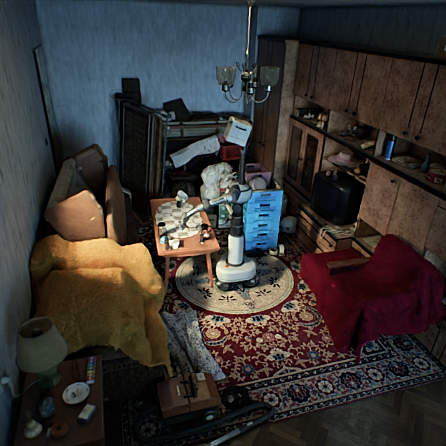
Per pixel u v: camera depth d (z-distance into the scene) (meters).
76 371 2.255
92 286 2.684
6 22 3.147
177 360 3.076
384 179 3.573
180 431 2.576
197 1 4.776
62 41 5.144
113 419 2.684
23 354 2.010
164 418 2.576
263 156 5.791
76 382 2.235
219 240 4.878
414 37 3.589
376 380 3.052
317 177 4.481
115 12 5.161
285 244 4.838
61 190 3.472
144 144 4.913
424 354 3.312
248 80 3.181
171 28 5.444
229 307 3.757
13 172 2.784
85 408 2.060
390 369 3.154
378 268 3.421
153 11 5.282
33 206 3.337
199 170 5.510
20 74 3.462
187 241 3.829
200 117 5.761
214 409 2.663
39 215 3.555
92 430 1.982
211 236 3.933
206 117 5.783
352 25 4.423
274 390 2.935
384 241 3.400
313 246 4.603
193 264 4.385
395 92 3.313
